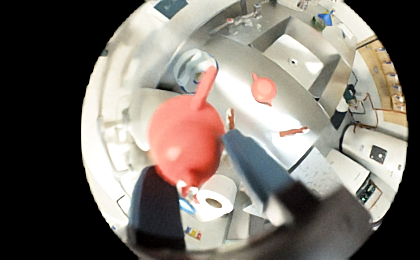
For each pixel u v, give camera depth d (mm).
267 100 228
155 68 172
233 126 304
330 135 1102
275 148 321
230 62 271
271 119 302
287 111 289
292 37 324
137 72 113
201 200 293
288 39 338
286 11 155
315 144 1167
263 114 301
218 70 276
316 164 341
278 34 297
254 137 321
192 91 308
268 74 269
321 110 270
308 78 389
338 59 199
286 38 338
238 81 285
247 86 286
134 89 138
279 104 288
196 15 109
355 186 411
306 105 275
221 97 303
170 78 257
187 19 104
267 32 232
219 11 134
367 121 547
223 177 360
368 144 441
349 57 160
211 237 821
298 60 370
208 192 274
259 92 214
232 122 302
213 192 271
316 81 357
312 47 292
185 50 213
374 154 301
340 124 991
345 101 662
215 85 295
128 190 201
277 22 195
